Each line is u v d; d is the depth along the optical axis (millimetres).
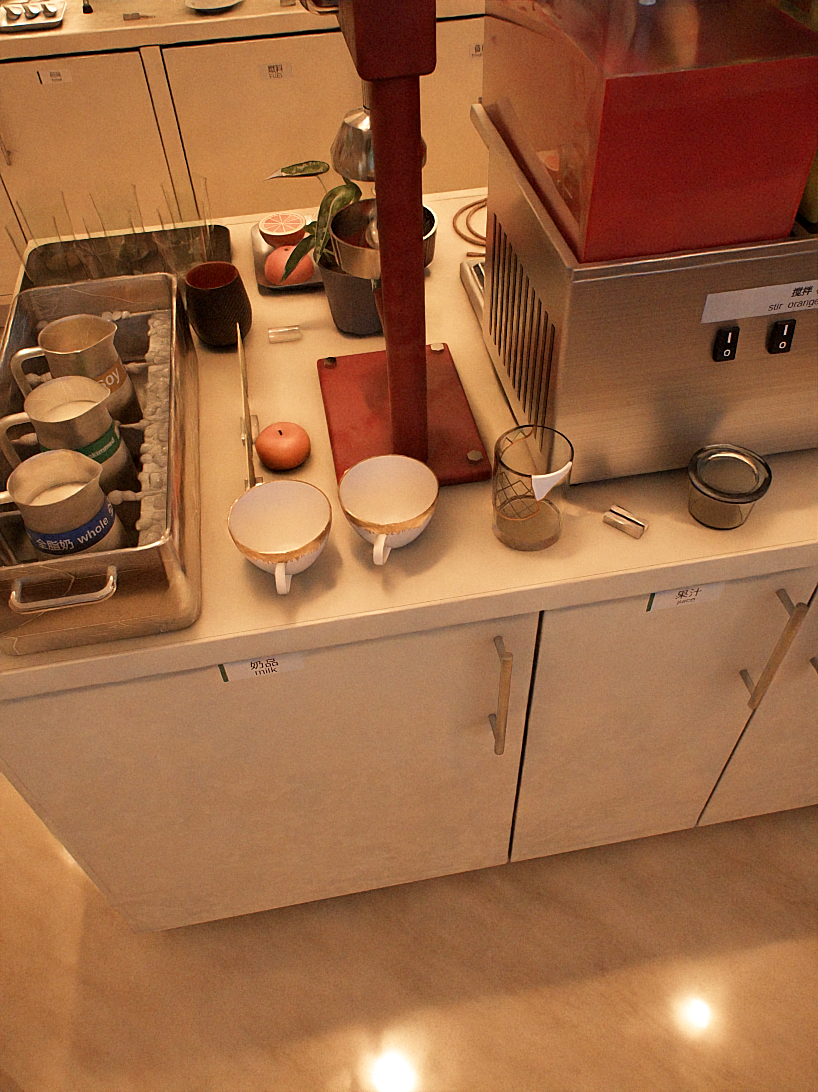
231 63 2325
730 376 821
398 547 846
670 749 1185
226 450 976
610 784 1235
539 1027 1364
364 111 770
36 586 722
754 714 1152
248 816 1108
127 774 979
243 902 1314
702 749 1203
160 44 2262
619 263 701
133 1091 1324
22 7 2311
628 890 1504
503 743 995
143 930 1324
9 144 2373
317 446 975
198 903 1286
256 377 1069
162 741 941
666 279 726
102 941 1477
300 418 1011
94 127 2379
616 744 1144
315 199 2641
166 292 1033
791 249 720
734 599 936
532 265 810
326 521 829
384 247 734
